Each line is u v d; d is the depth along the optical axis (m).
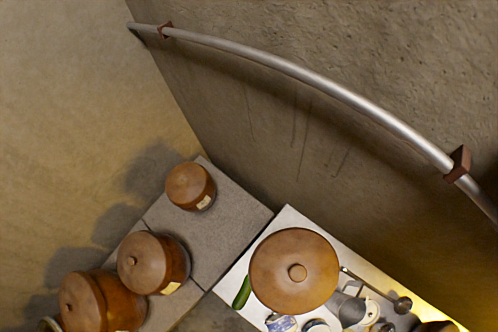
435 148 0.195
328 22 0.206
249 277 0.467
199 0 0.303
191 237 1.078
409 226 0.395
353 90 0.268
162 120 0.973
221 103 0.628
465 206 0.222
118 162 0.869
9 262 0.400
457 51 0.112
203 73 0.546
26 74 0.305
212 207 1.150
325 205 0.678
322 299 0.406
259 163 0.822
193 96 0.748
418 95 0.191
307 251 0.453
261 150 0.704
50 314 0.698
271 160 0.711
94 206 0.847
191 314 1.078
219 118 0.742
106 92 0.631
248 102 0.513
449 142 0.193
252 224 1.084
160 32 0.419
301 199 0.803
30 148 0.431
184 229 1.102
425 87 0.175
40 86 0.375
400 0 0.121
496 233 0.175
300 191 0.744
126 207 1.066
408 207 0.355
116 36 0.523
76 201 0.731
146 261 0.678
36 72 0.336
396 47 0.169
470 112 0.141
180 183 0.927
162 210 1.167
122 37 0.545
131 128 0.837
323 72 0.283
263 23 0.275
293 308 0.402
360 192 0.461
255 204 1.134
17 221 0.439
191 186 0.918
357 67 0.233
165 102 0.921
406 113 0.225
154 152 1.048
